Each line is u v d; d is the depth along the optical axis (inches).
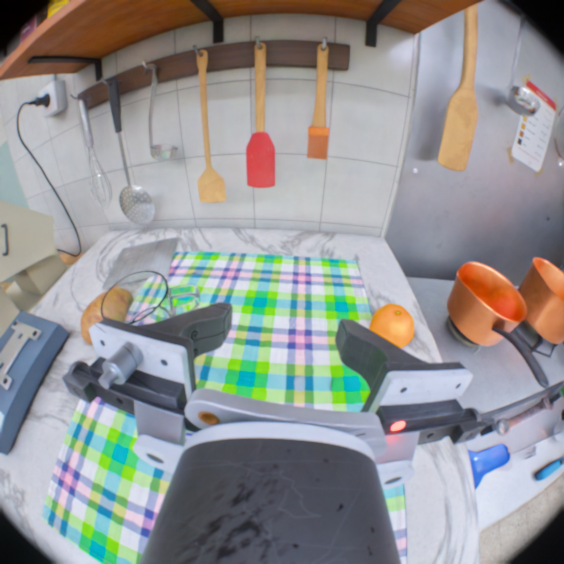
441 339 13.84
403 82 10.43
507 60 5.88
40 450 4.46
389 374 2.63
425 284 18.67
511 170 12.35
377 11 5.94
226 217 19.41
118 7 3.64
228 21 8.32
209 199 16.18
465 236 18.05
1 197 16.28
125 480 5.00
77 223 20.03
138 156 15.39
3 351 6.23
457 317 12.40
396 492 5.12
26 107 9.08
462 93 8.35
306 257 16.17
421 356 9.81
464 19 4.59
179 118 13.45
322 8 6.93
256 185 15.25
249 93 12.32
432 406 2.55
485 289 13.78
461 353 12.71
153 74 9.41
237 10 7.23
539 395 8.42
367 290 13.65
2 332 9.39
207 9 6.40
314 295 13.18
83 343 9.61
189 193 17.91
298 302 12.73
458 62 7.97
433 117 11.68
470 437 2.23
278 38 9.36
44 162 14.20
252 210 18.83
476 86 8.76
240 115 13.48
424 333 10.92
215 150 15.36
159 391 2.39
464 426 2.27
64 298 12.20
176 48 9.46
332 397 8.47
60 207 18.40
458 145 10.99
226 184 17.31
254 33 9.09
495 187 13.97
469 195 15.21
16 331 7.52
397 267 15.64
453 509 3.94
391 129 13.09
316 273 14.77
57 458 4.59
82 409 6.76
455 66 8.29
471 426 2.23
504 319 9.12
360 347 4.46
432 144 13.15
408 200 16.74
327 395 8.55
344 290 13.54
